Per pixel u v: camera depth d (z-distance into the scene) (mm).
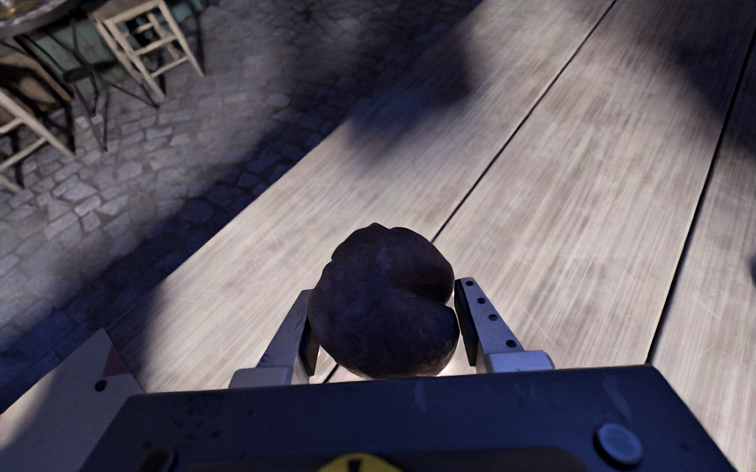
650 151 315
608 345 224
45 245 1315
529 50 422
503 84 388
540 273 256
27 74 1662
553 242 270
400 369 97
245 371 89
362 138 356
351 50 1939
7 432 222
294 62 1915
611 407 56
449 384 62
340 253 111
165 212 1362
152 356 244
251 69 1906
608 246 264
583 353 223
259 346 242
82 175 1524
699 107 342
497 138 340
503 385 61
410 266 112
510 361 84
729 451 189
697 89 357
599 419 55
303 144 1526
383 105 384
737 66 373
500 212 290
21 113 1381
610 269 254
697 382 209
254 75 1872
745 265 247
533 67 402
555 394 59
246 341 245
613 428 52
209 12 2359
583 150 322
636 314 234
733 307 232
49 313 1149
